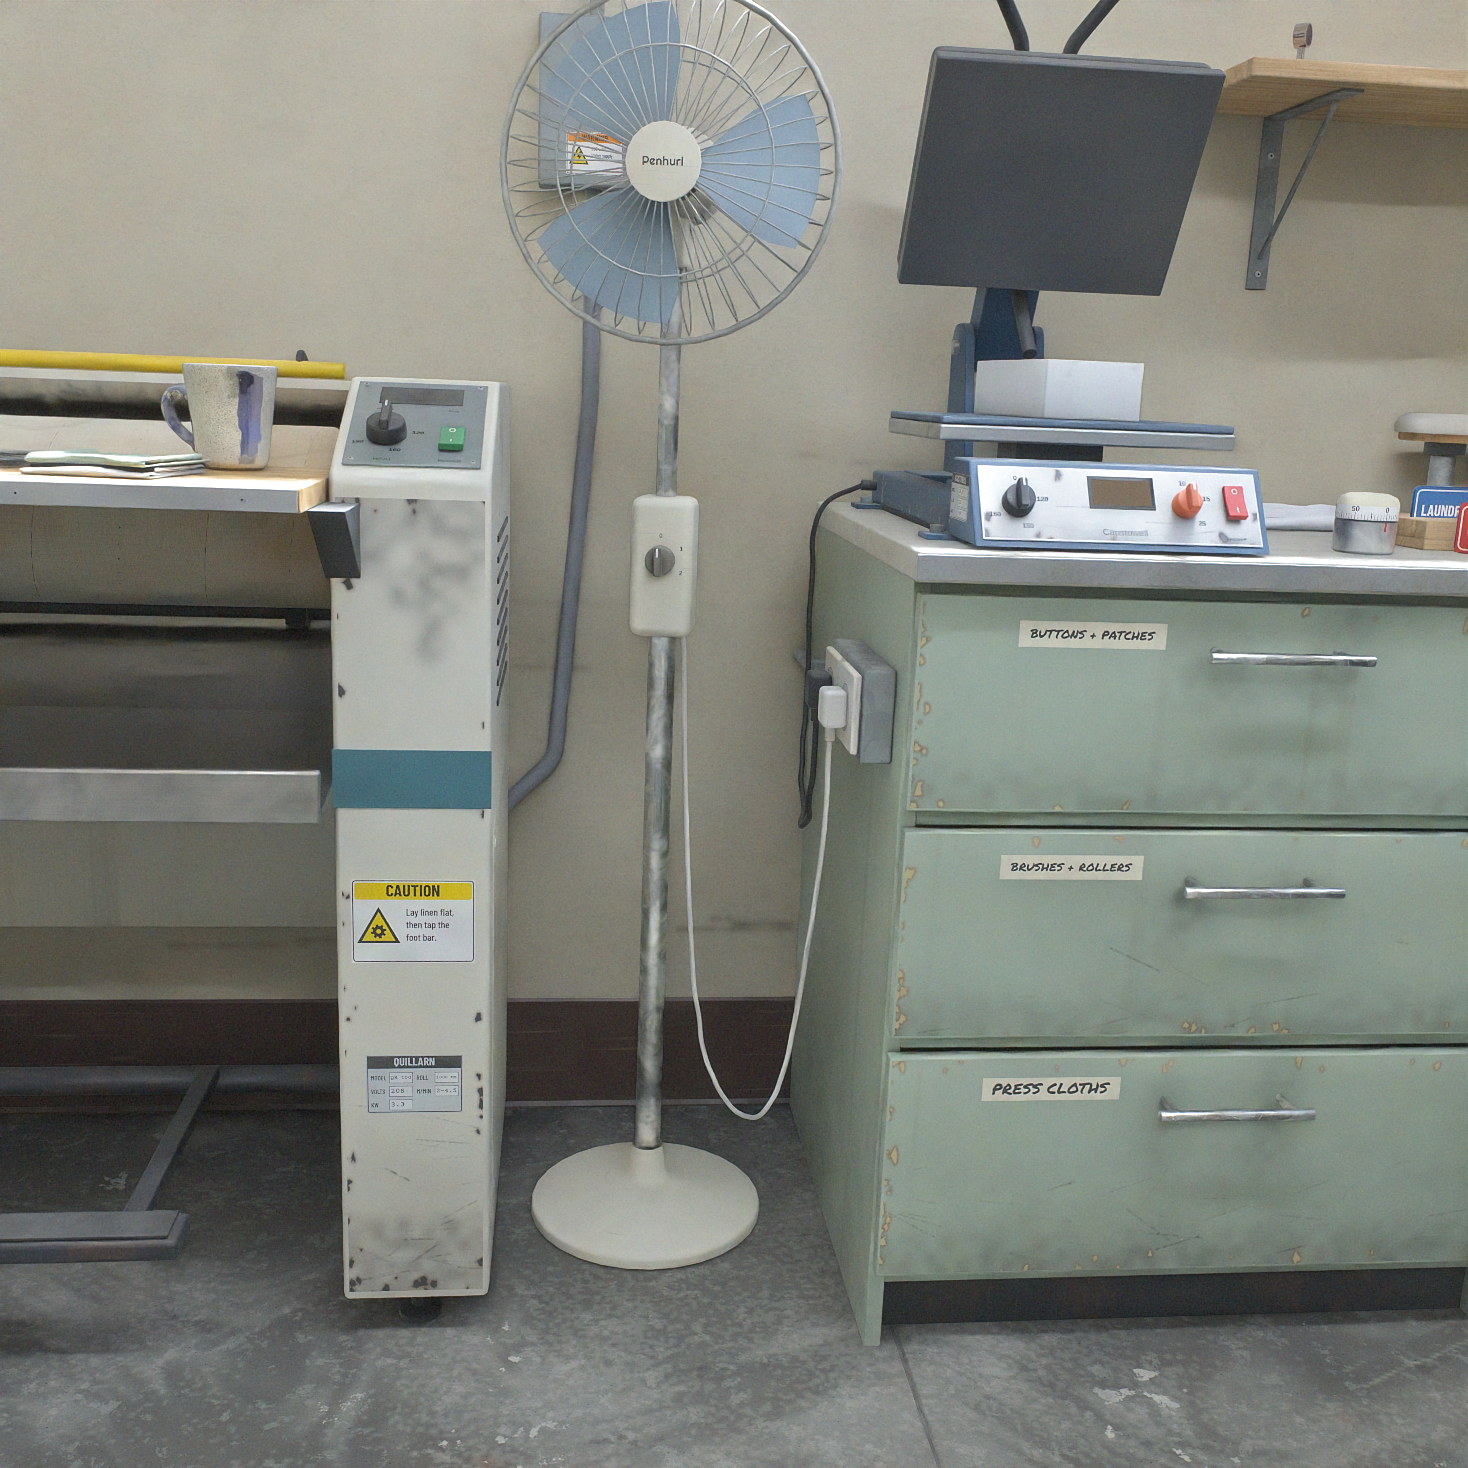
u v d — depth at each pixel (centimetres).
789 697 210.7
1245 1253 167.5
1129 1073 161.0
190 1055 212.7
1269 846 156.8
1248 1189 165.7
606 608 205.3
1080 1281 172.6
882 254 198.7
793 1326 170.3
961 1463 149.5
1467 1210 169.2
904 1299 170.7
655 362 198.7
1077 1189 163.5
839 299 199.4
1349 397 209.4
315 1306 170.5
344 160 189.3
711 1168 198.7
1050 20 194.3
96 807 142.0
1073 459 168.6
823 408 202.3
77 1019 209.8
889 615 159.2
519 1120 215.1
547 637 205.3
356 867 153.2
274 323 192.8
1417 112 192.5
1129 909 156.8
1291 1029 161.9
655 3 157.0
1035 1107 160.8
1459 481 213.8
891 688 155.1
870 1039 165.7
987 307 188.2
